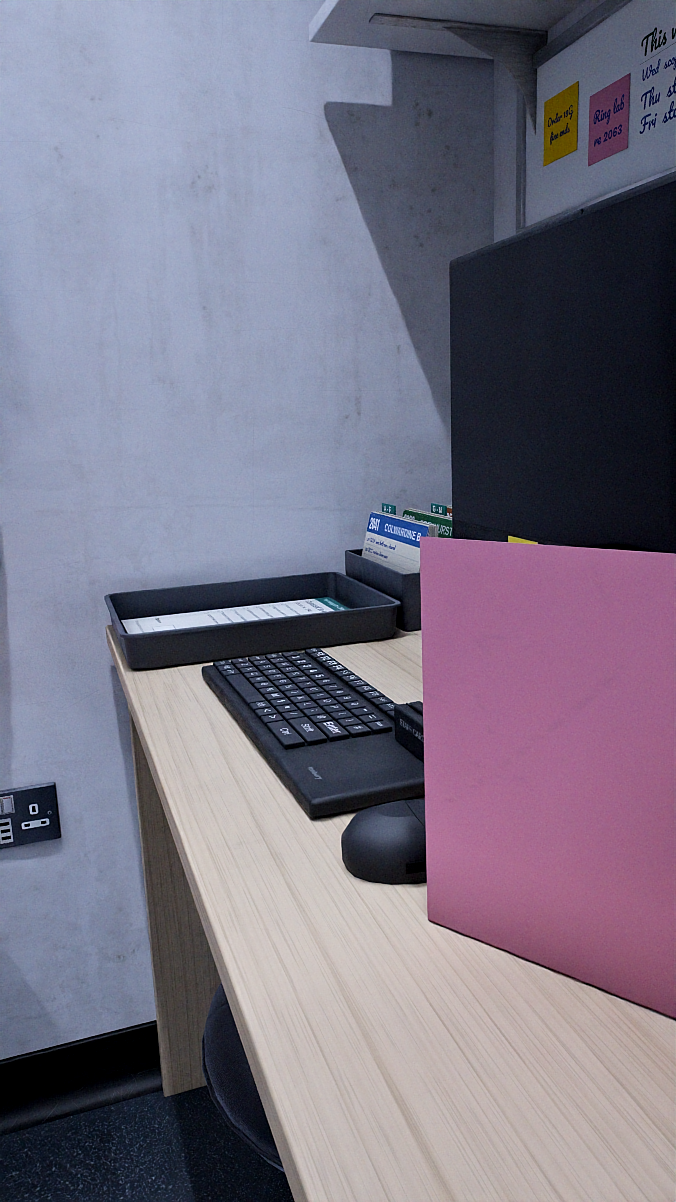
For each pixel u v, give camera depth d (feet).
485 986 1.401
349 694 2.658
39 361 3.749
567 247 2.656
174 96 3.729
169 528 4.058
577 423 2.698
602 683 1.280
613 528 2.582
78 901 4.251
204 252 3.883
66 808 4.147
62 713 4.058
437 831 1.528
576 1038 1.281
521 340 2.952
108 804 4.209
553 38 3.693
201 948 4.339
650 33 3.108
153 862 4.174
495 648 1.383
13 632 3.921
